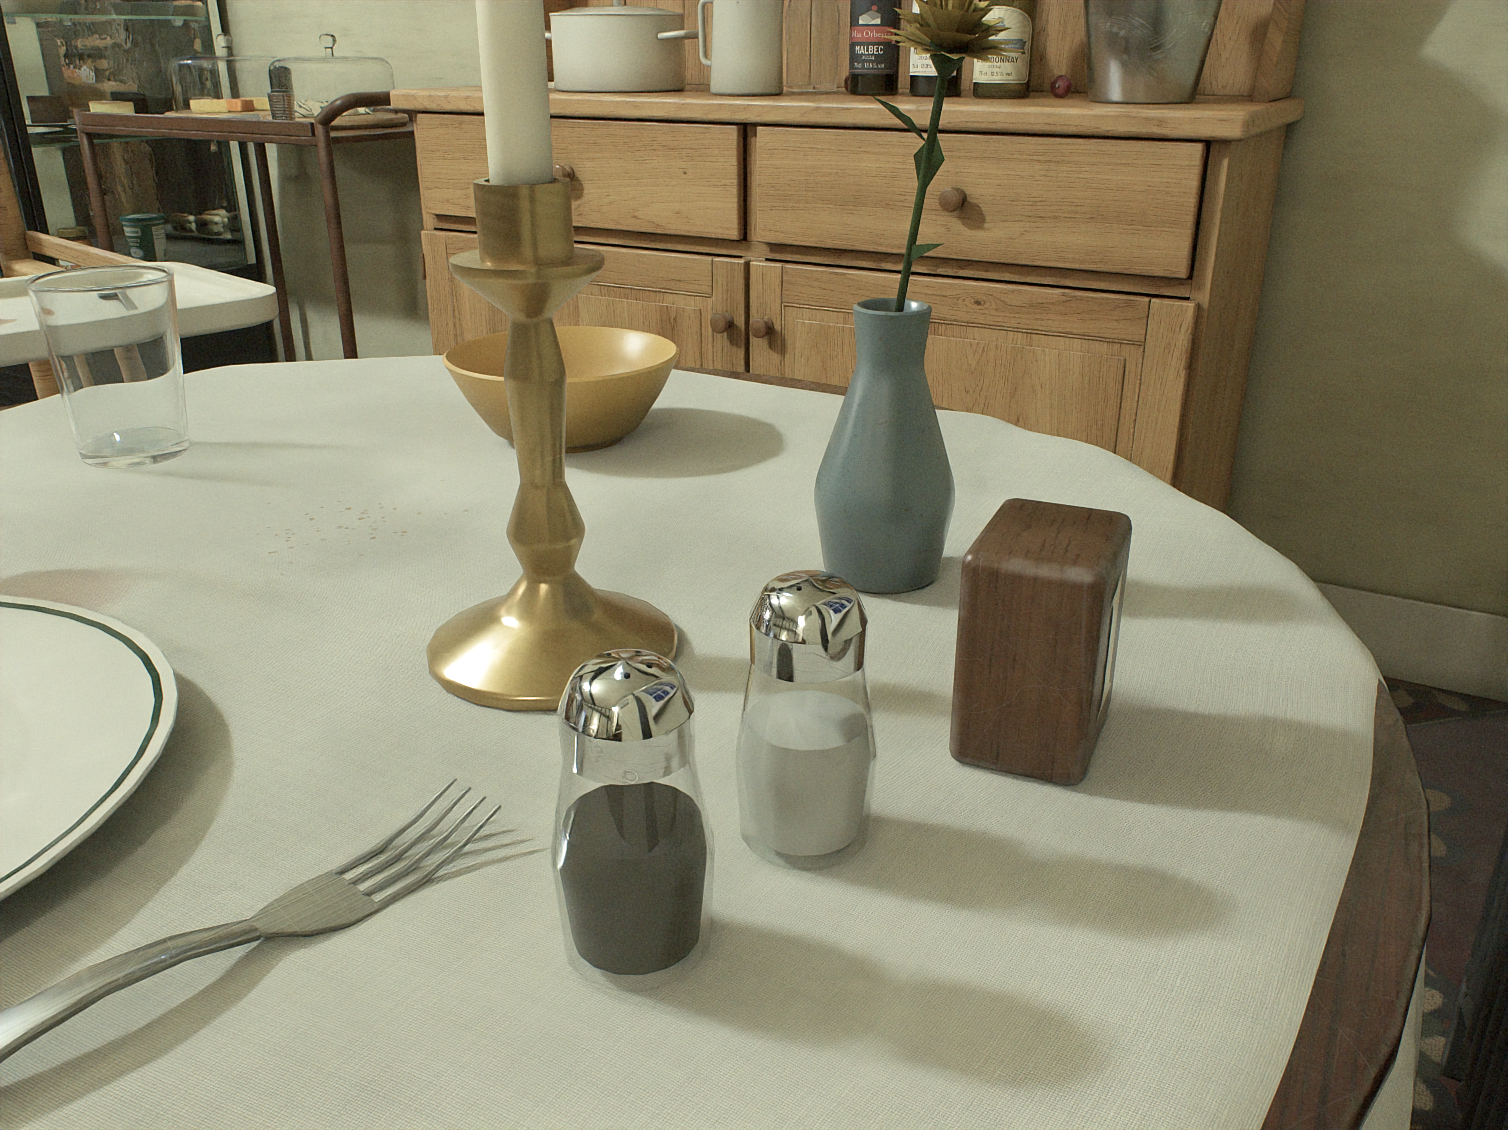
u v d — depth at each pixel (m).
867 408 0.509
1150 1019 0.300
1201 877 0.351
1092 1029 0.299
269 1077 0.286
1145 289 1.589
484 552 0.578
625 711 0.285
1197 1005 0.304
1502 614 1.930
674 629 0.488
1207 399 1.685
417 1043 0.296
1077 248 1.594
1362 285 1.873
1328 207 1.860
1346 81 1.795
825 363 1.827
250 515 0.623
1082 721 0.385
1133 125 1.502
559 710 0.295
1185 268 1.538
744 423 0.771
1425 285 1.832
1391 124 1.785
